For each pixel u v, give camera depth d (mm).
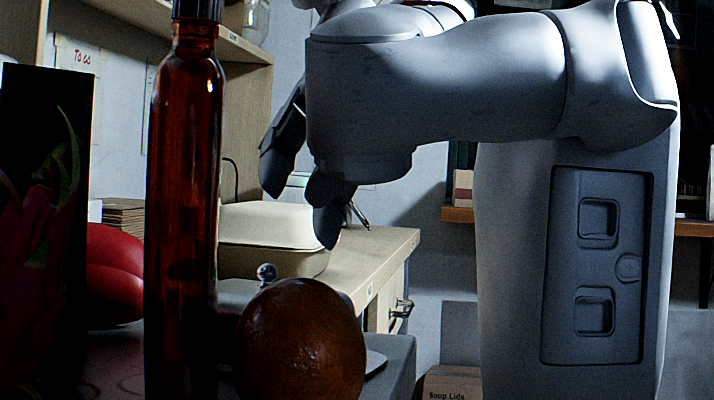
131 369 482
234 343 390
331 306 406
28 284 358
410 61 409
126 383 450
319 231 586
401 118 408
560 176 581
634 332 608
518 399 593
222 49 1679
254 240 878
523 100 457
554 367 580
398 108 405
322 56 397
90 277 554
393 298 1474
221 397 462
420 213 2399
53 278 381
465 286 2434
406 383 621
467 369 2358
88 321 568
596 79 490
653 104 516
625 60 518
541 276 577
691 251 2622
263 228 886
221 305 528
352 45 396
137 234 1108
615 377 601
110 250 570
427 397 2158
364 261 1253
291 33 2291
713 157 2498
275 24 2277
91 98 489
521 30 460
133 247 589
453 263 2425
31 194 373
